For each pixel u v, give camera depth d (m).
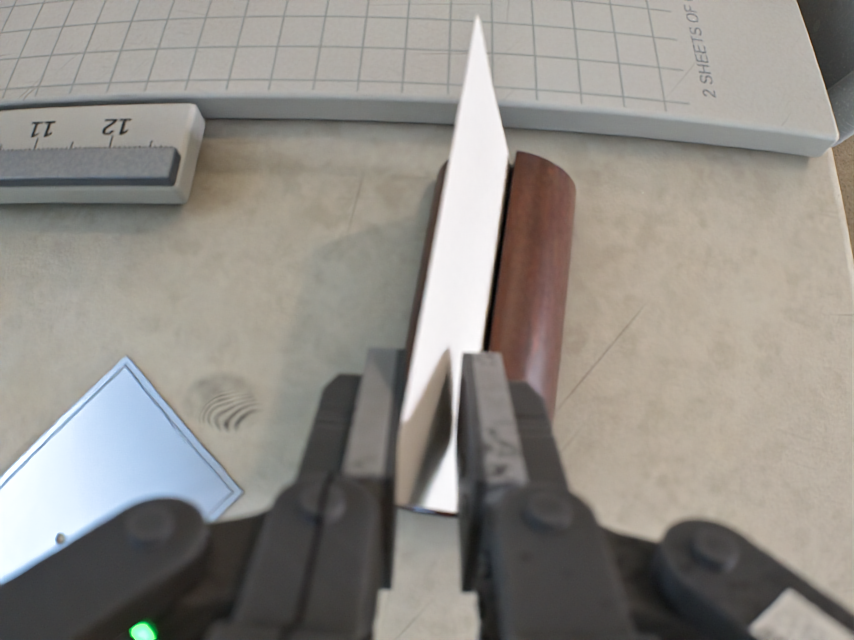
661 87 0.163
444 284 0.100
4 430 0.145
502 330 0.135
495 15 0.170
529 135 0.175
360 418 0.083
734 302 0.160
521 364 0.134
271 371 0.152
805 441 0.148
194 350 0.153
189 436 0.145
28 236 0.163
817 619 0.051
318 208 0.166
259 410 0.149
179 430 0.146
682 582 0.057
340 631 0.050
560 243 0.149
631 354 0.155
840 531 0.140
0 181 0.147
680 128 0.165
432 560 0.138
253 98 0.162
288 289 0.159
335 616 0.052
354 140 0.174
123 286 0.158
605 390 0.152
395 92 0.160
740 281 0.162
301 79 0.161
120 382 0.149
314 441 0.084
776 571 0.058
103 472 0.142
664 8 0.173
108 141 0.155
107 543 0.058
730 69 0.166
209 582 0.060
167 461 0.143
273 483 0.143
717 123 0.161
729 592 0.055
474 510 0.075
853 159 1.050
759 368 0.154
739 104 0.162
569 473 0.145
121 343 0.153
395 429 0.081
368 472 0.073
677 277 0.162
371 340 0.155
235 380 0.151
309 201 0.167
